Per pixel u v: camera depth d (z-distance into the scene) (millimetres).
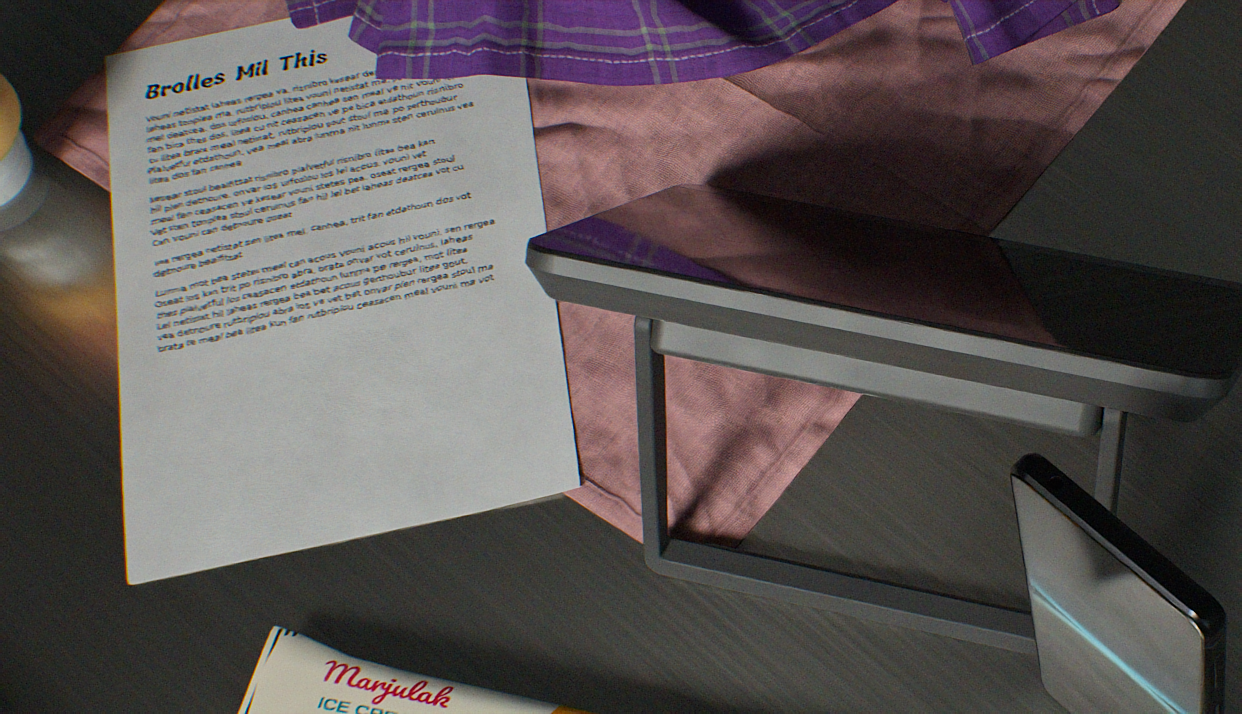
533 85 889
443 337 845
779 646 784
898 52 881
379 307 852
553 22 891
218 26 915
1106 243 839
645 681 783
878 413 818
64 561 822
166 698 796
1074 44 875
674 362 833
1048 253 822
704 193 838
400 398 836
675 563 791
